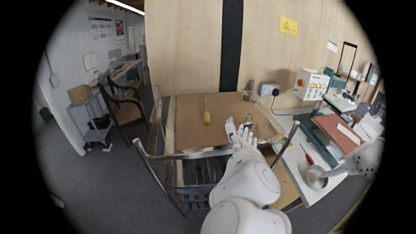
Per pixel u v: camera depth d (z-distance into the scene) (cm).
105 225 72.3
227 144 44.1
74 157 131.9
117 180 122.3
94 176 117.5
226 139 46.0
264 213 11.4
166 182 55.5
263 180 14.5
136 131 198.4
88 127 164.8
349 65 83.5
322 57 75.4
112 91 161.9
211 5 50.2
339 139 48.8
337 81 60.7
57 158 118.2
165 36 56.5
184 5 48.2
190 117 56.1
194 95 72.7
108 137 180.8
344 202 79.7
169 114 57.9
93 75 178.8
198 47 63.5
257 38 64.2
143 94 310.3
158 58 62.8
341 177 42.8
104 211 85.0
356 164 21.2
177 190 70.2
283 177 94.9
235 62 71.8
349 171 23.6
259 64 74.4
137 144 33.9
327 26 58.1
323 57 75.4
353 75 72.1
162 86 72.7
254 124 52.8
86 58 147.8
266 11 53.9
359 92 118.8
